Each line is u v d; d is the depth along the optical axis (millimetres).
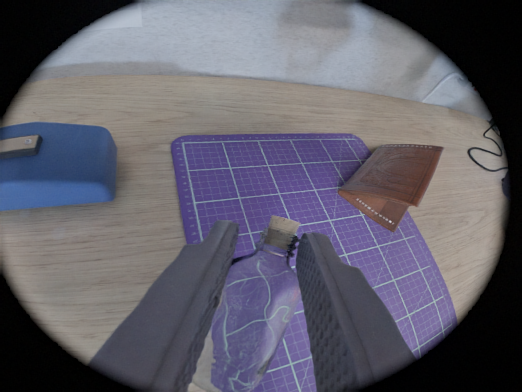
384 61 408
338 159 325
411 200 230
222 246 82
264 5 277
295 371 176
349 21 314
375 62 409
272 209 257
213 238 87
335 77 439
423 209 318
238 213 245
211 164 271
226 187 259
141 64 338
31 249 182
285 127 341
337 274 70
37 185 159
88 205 216
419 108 500
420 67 429
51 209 205
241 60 369
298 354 184
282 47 355
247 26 308
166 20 275
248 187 266
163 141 277
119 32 275
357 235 264
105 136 208
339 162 322
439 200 338
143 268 199
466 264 284
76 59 296
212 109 327
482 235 325
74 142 187
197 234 223
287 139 323
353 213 280
